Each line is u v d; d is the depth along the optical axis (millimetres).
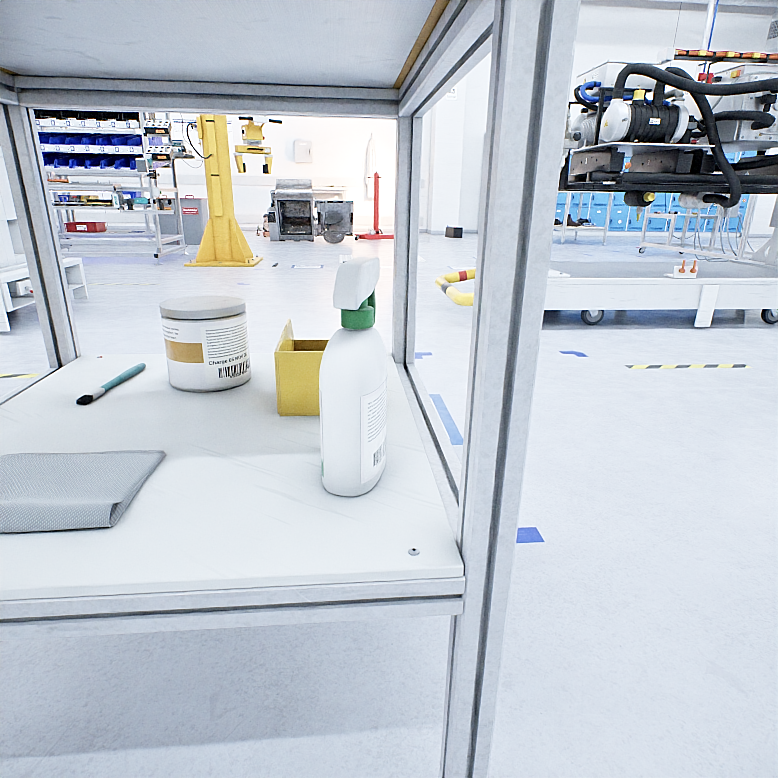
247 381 821
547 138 312
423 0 449
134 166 4753
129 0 460
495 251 333
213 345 752
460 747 489
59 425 656
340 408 474
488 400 368
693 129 2591
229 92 790
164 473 547
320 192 9634
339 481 501
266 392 777
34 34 564
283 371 672
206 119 4618
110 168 4724
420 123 829
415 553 428
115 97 779
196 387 767
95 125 4545
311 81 772
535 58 307
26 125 788
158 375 842
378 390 494
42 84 765
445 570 416
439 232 9711
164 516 474
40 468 540
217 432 643
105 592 394
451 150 9245
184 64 683
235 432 644
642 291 2659
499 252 333
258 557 422
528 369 363
